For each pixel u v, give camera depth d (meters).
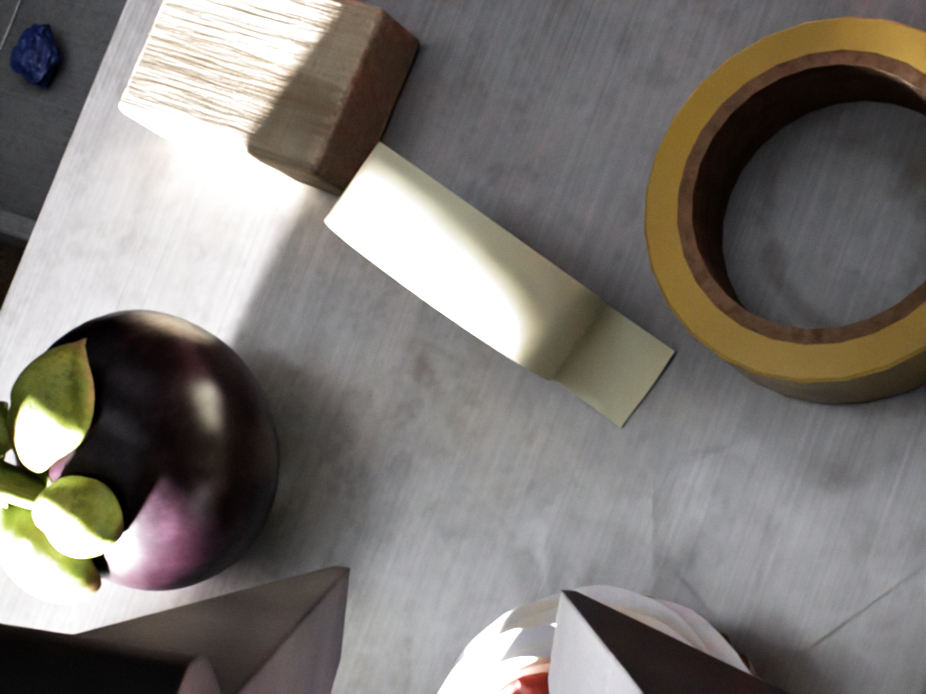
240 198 0.419
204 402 0.355
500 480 0.371
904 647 0.326
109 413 0.351
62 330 0.432
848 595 0.333
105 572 0.366
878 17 0.360
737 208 0.363
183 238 0.423
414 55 0.406
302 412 0.396
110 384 0.353
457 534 0.372
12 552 0.359
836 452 0.341
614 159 0.378
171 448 0.350
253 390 0.368
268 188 0.416
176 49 0.413
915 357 0.321
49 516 0.345
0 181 0.968
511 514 0.368
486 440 0.374
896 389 0.335
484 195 0.390
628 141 0.378
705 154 0.348
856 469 0.338
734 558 0.344
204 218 0.422
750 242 0.360
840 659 0.331
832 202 0.354
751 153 0.363
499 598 0.364
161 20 0.417
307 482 0.391
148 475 0.350
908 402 0.337
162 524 0.353
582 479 0.363
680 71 0.377
